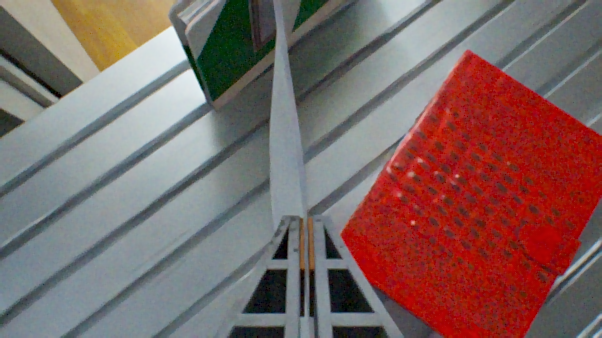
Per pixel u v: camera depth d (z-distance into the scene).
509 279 0.370
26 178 0.403
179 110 0.412
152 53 0.422
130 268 0.380
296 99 0.428
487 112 0.401
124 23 1.196
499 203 0.383
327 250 0.104
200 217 0.392
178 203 0.394
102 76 0.415
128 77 0.416
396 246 0.372
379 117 0.421
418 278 0.367
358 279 0.087
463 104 0.402
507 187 0.387
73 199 0.395
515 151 0.394
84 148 0.400
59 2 1.198
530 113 0.403
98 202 0.390
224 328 0.075
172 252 0.386
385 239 0.373
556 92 0.437
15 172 0.392
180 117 0.411
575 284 0.398
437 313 0.362
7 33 0.575
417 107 0.425
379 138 0.417
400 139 0.419
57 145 0.399
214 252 0.387
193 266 0.383
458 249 0.374
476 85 0.406
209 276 0.382
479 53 0.441
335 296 0.094
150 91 0.427
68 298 0.373
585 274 0.400
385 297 0.397
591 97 0.437
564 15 0.469
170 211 0.392
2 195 0.399
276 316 0.078
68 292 0.373
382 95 0.439
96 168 0.396
